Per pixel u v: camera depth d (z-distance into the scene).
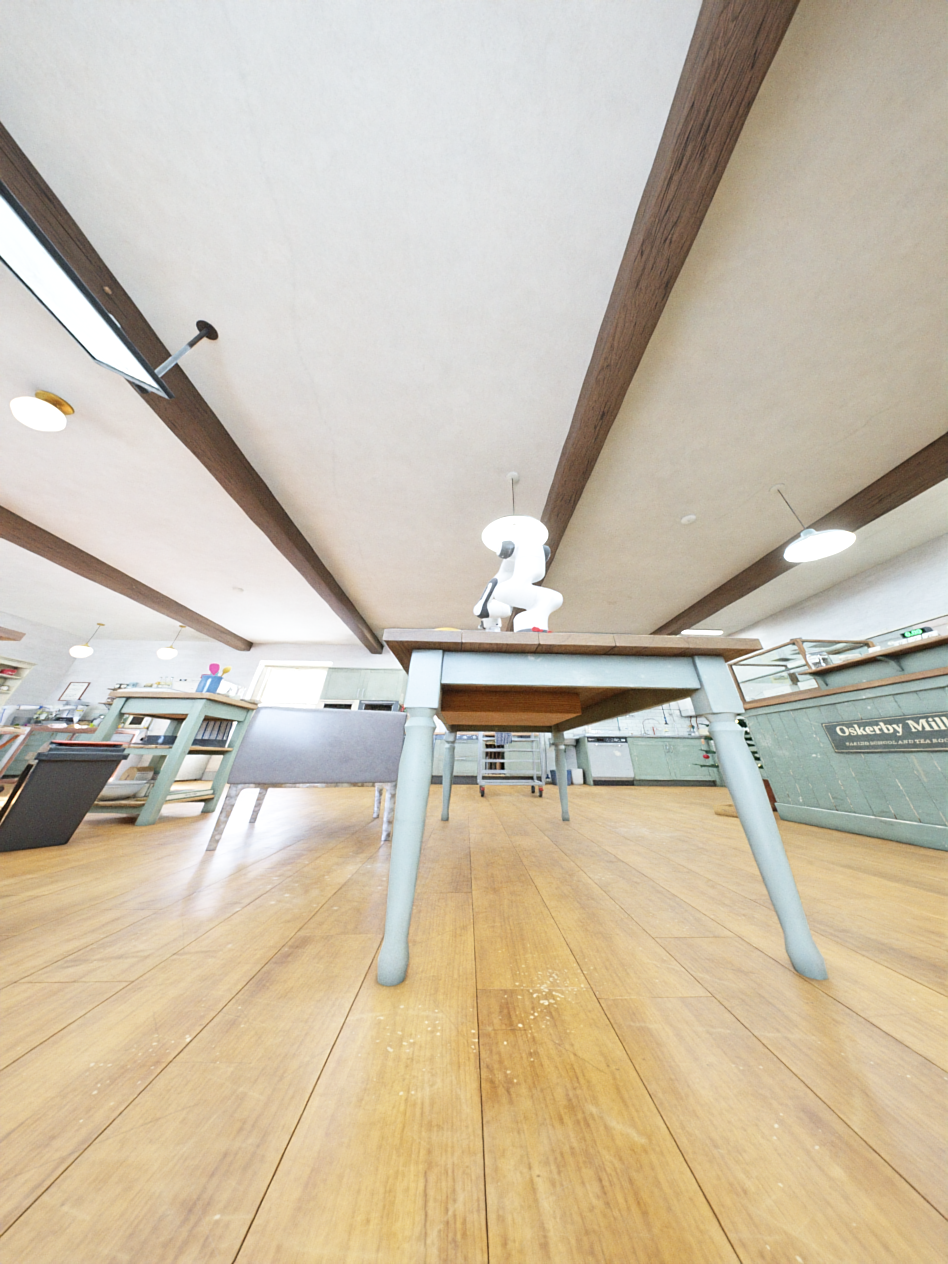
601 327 1.650
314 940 0.680
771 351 1.760
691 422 2.134
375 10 0.967
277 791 3.581
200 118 1.134
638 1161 0.311
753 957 0.637
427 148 1.185
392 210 1.320
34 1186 0.288
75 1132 0.330
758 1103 0.365
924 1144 0.327
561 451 2.341
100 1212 0.272
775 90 1.076
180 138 1.171
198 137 1.168
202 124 1.144
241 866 1.131
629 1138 0.330
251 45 1.016
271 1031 0.454
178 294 1.567
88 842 1.419
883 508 2.585
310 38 1.006
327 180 1.253
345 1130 0.334
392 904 0.601
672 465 2.446
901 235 1.369
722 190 1.265
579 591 4.289
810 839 1.618
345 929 0.725
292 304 1.597
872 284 1.510
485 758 5.467
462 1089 0.377
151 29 0.995
